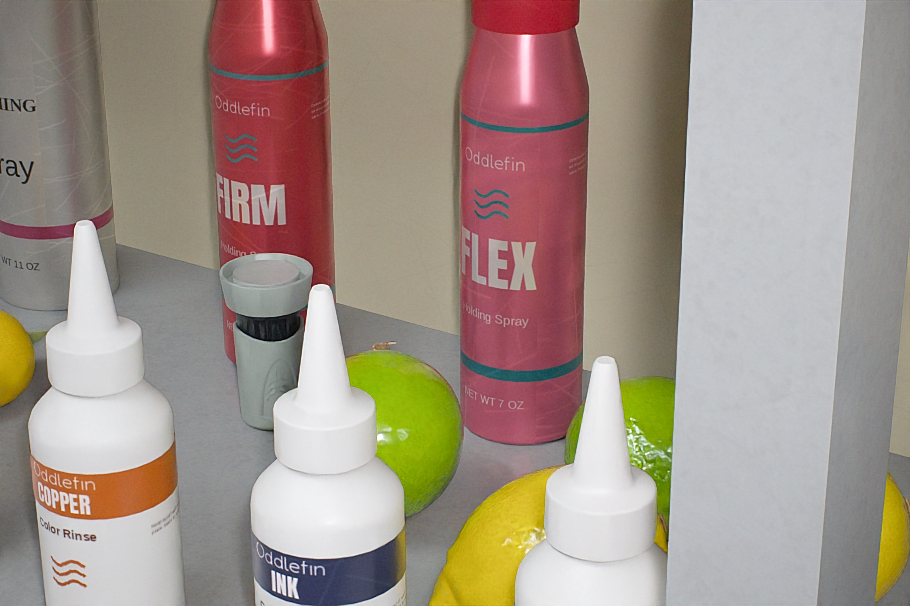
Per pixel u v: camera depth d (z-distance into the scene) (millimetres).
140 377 628
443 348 882
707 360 420
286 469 579
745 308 410
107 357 614
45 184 897
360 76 909
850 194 388
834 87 382
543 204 754
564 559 533
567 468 541
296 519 571
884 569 647
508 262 764
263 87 805
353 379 696
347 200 939
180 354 877
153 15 968
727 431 423
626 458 527
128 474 623
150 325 906
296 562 575
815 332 403
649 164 838
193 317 914
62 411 622
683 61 812
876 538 451
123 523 629
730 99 396
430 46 881
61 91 883
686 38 808
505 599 629
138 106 994
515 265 764
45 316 916
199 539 730
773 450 418
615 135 843
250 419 807
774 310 407
